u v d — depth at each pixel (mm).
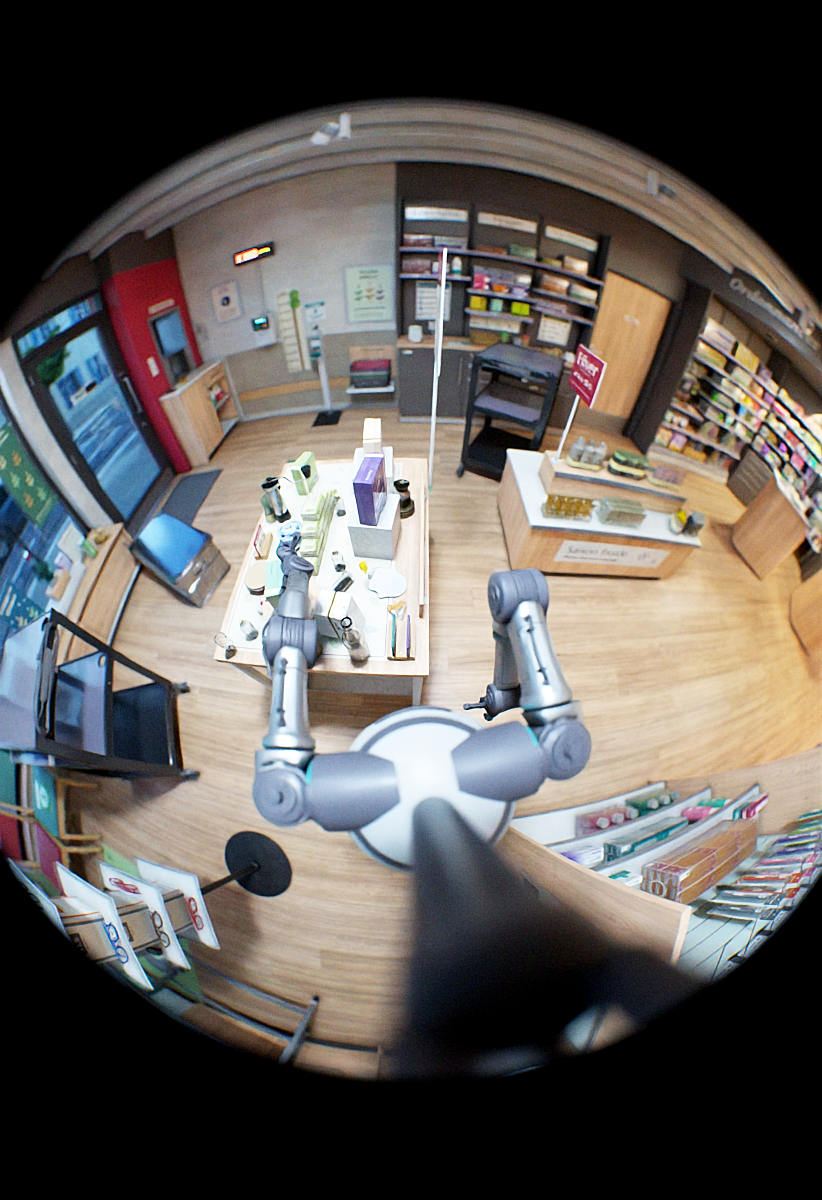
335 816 286
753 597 1929
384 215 1251
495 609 470
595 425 3202
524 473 1744
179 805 1124
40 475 933
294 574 598
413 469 1322
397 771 319
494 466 2270
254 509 2286
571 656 1686
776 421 1776
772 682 1445
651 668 1624
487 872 73
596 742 1411
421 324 2293
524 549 1718
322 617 787
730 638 1707
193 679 1544
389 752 340
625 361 2351
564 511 1550
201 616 1771
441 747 340
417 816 219
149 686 1305
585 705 1527
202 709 1455
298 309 2059
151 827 995
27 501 841
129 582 1798
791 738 1111
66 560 1263
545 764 322
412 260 1589
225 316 1920
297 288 1849
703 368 1891
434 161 682
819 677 1332
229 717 1450
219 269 1416
